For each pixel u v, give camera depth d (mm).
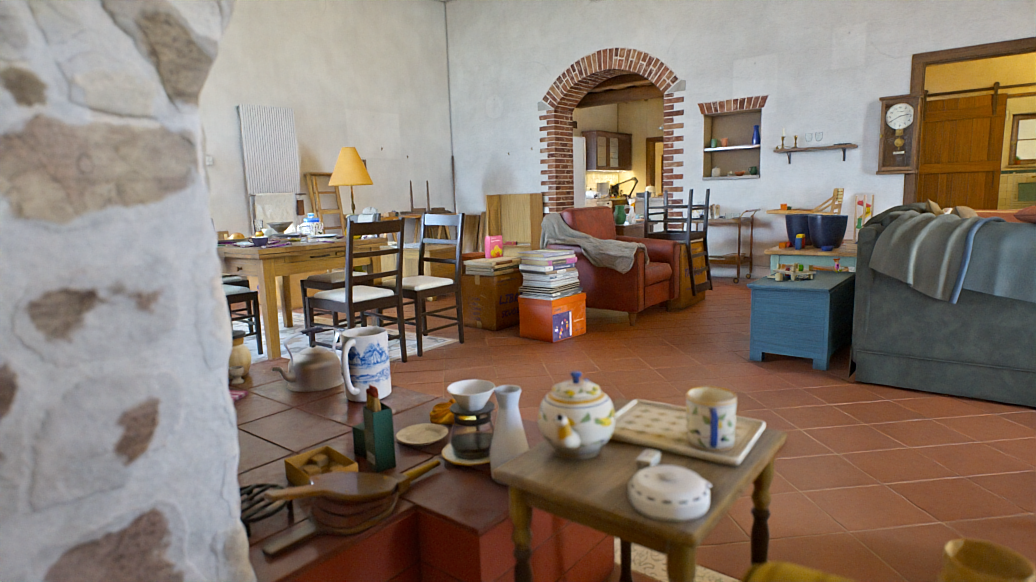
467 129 9232
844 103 6073
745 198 6808
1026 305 2665
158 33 841
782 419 2681
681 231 5626
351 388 1911
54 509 790
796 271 3629
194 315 908
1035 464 2180
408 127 8772
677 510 841
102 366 820
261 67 7004
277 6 7101
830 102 6149
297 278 5860
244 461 1547
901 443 2397
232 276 4665
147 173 848
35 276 757
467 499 1313
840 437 2471
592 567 1555
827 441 2437
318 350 2153
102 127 800
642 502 863
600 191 12247
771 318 3504
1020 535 1750
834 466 2218
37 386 766
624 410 1254
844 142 6122
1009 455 2262
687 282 5314
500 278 4620
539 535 1355
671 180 7318
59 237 772
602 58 7657
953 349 2851
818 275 3788
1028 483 2046
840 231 4137
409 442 1588
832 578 649
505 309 4695
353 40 7944
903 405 2801
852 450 2347
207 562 954
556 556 1417
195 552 938
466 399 1452
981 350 2786
